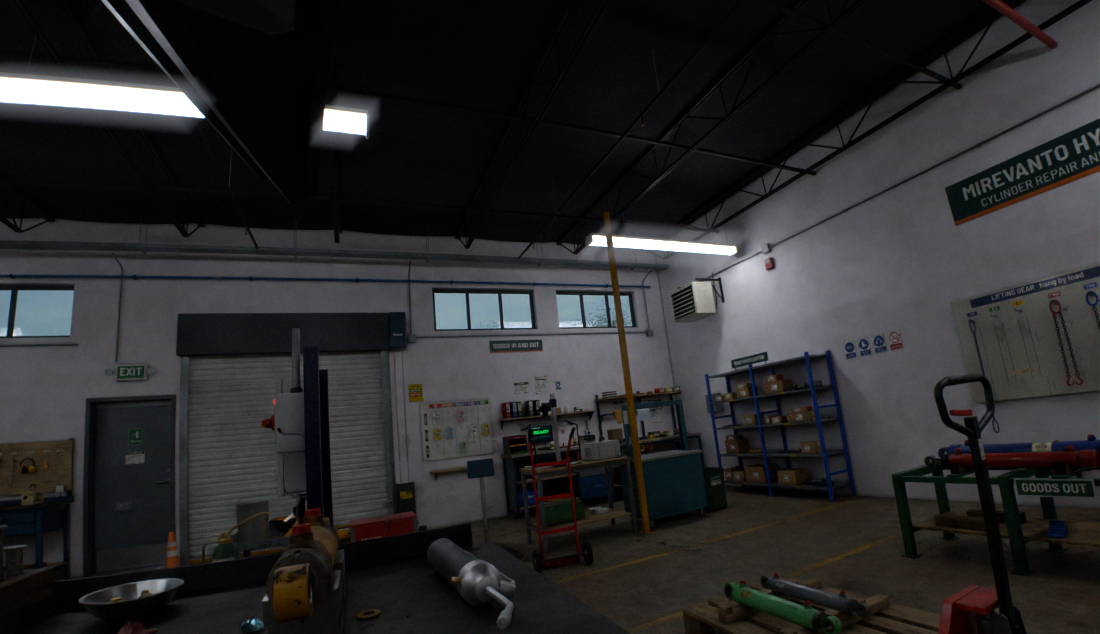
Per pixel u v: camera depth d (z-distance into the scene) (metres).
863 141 5.432
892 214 5.162
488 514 7.059
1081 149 3.627
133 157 4.639
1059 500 3.822
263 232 6.569
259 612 0.706
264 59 0.128
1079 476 3.691
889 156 5.160
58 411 5.160
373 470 6.478
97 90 2.661
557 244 8.506
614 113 5.016
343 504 6.234
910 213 4.981
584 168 6.104
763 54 4.389
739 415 7.412
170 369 5.767
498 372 7.590
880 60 4.561
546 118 5.002
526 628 0.579
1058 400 3.841
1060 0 3.658
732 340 7.520
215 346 5.875
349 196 6.095
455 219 7.146
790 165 6.402
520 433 7.528
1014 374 4.112
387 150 5.204
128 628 0.601
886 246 5.240
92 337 5.462
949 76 4.538
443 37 3.764
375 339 6.732
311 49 0.129
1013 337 4.116
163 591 0.708
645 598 3.230
